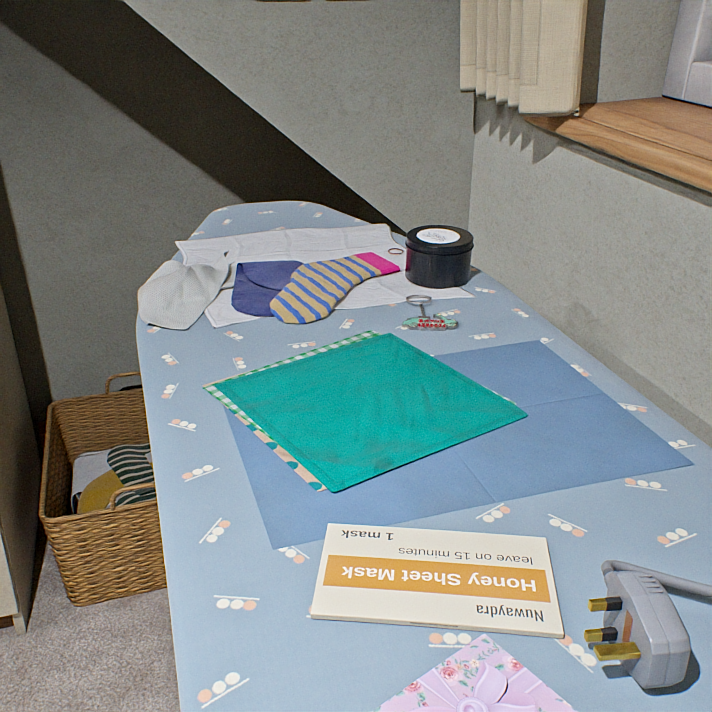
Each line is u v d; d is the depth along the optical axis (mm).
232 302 932
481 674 395
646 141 967
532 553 545
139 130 1931
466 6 1216
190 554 554
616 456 657
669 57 1193
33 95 1842
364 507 596
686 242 937
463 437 676
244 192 2063
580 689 457
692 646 486
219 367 795
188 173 2004
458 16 1332
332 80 1316
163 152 1967
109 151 1933
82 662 1639
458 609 500
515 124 1283
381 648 480
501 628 488
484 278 1008
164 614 1744
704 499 609
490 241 1419
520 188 1291
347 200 2152
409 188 1434
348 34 1294
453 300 944
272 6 1246
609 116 1102
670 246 964
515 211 1316
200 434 686
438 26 1330
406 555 542
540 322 890
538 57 1062
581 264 1148
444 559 539
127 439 2138
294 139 1339
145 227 2031
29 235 1965
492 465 644
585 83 1175
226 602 513
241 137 2003
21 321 2048
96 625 1722
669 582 509
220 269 1001
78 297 2061
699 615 507
